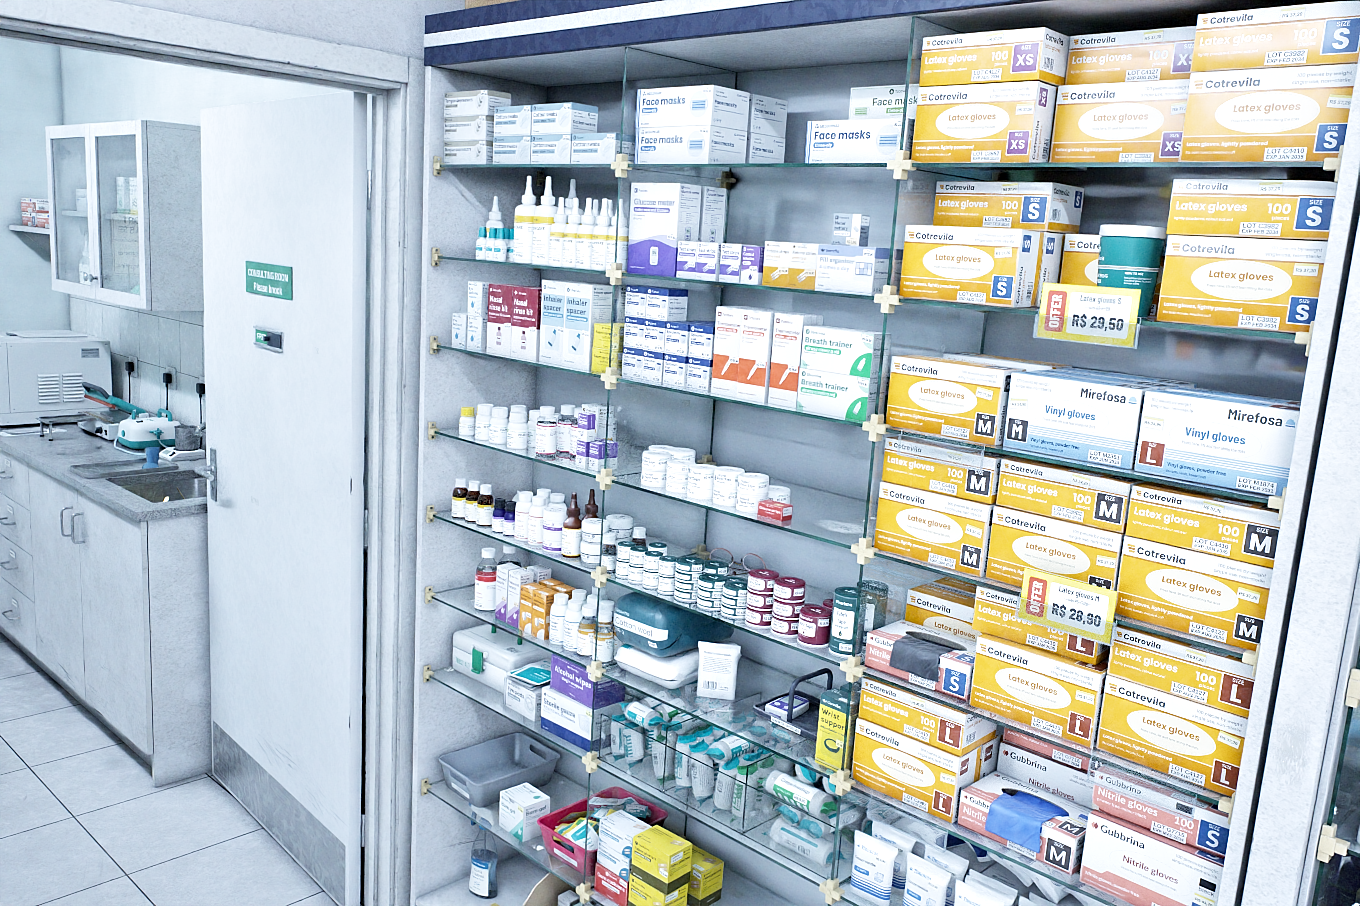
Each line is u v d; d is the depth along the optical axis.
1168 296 1.452
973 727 1.746
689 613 2.216
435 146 2.502
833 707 1.896
